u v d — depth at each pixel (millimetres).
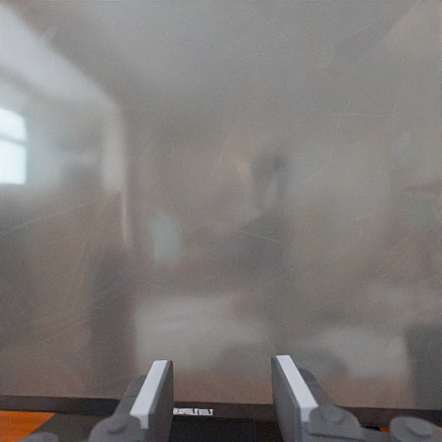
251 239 288
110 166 307
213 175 294
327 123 282
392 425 73
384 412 270
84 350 305
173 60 302
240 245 289
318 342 278
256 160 289
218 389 288
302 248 282
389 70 277
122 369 299
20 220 317
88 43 313
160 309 297
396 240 273
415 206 271
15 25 324
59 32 317
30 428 381
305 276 281
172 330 295
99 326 303
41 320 311
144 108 304
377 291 273
